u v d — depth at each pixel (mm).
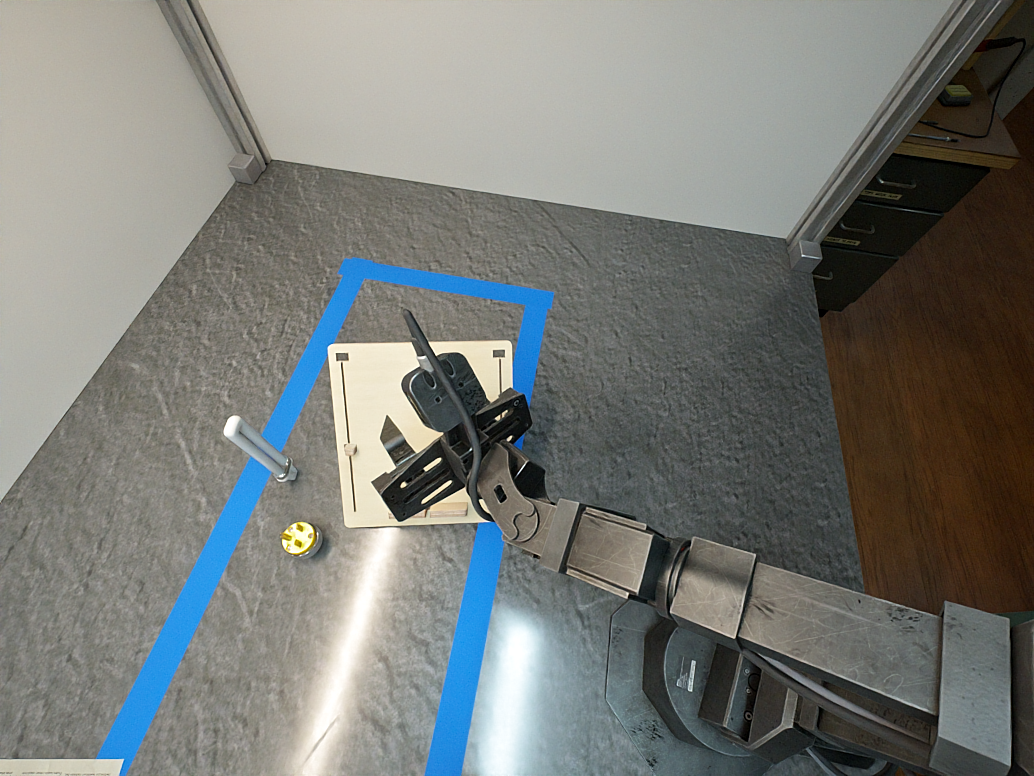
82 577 558
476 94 753
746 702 401
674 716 456
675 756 487
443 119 799
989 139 1243
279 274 794
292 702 506
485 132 806
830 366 1814
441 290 790
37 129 564
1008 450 1666
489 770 484
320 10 688
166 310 750
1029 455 1659
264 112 850
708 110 710
